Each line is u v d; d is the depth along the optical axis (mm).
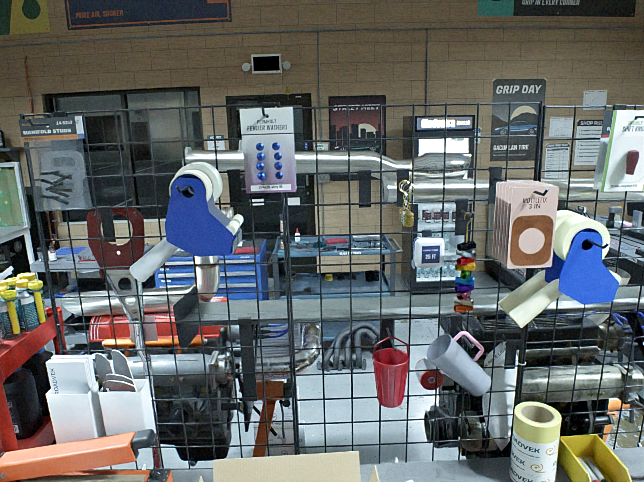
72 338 3677
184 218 1017
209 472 1290
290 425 2383
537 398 1380
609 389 1373
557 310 1276
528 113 5313
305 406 3139
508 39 5116
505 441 1352
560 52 5154
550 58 5169
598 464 1252
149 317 1304
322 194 5489
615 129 1059
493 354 1258
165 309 1706
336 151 1279
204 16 5010
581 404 1593
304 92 5227
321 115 5291
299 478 975
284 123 1045
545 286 1108
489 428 1349
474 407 1624
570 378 1380
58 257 3688
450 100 5270
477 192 1194
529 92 5256
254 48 5105
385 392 1175
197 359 1556
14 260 5647
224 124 5298
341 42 5103
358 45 5114
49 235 5578
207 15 5008
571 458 1206
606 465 1215
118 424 1217
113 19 4997
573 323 1534
